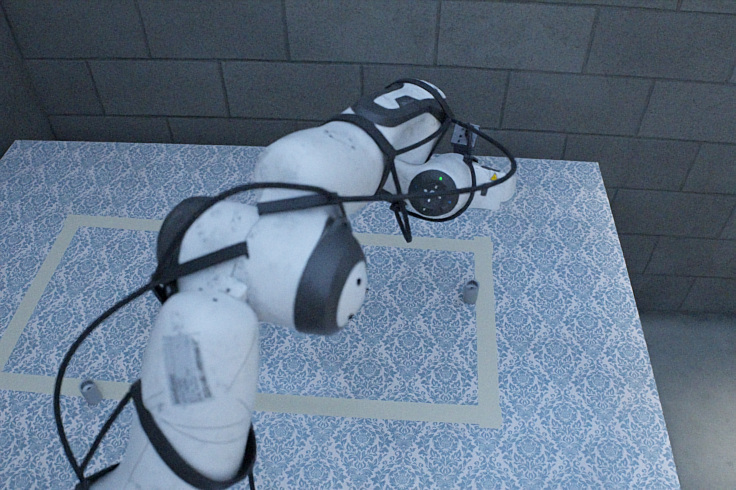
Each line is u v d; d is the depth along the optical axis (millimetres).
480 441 1102
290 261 585
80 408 1150
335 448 1097
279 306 591
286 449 1096
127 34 1718
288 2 1618
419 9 1603
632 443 1092
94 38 1734
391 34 1662
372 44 1688
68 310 1313
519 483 1047
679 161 1874
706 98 1708
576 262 1395
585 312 1298
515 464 1071
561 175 1604
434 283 1358
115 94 1870
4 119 1741
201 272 598
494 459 1078
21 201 1557
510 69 1706
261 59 1748
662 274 2241
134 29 1706
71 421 1131
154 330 558
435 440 1105
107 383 1188
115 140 2001
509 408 1147
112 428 1122
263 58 1745
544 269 1382
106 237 1464
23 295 1342
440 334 1265
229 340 543
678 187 1947
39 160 1673
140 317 1299
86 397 1135
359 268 606
